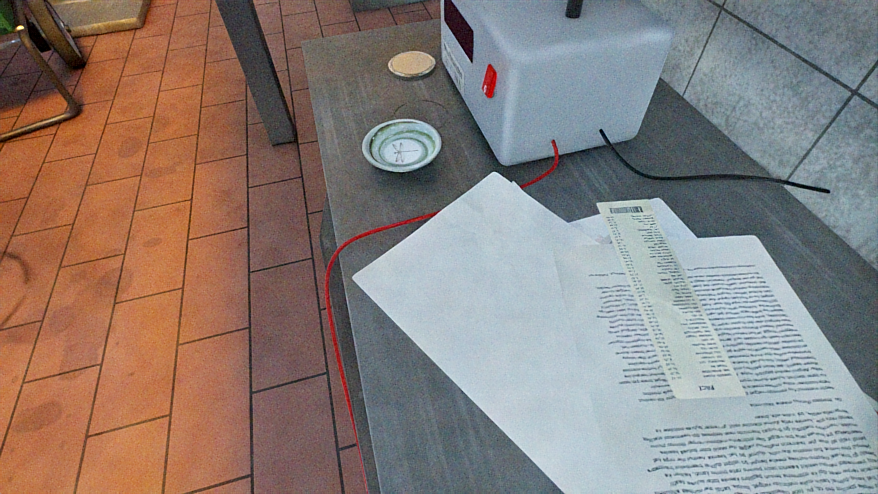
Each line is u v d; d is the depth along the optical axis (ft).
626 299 1.379
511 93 1.491
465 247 1.538
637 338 1.296
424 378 1.256
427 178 1.772
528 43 1.432
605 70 1.510
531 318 1.351
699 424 1.142
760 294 1.378
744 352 1.257
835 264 1.443
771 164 1.825
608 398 1.191
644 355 1.263
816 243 1.499
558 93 1.530
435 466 1.113
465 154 1.854
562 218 1.612
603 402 1.185
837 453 1.091
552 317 1.351
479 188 1.694
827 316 1.329
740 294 1.378
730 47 1.885
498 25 1.519
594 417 1.164
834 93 1.535
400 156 1.819
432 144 1.833
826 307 1.348
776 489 1.048
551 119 1.609
